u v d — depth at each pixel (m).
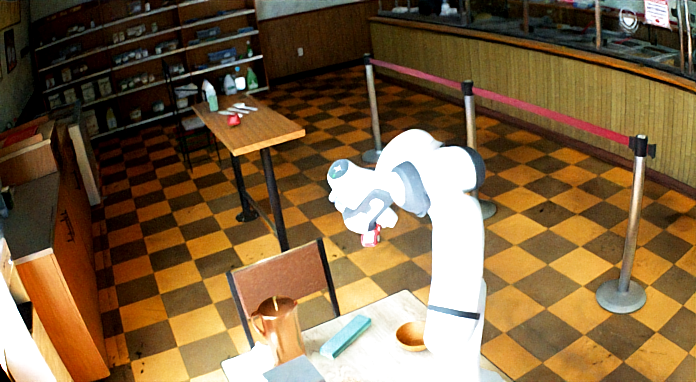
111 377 2.619
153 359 2.765
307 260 2.099
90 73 6.552
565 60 4.452
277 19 7.848
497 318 2.778
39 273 2.179
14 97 4.413
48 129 3.333
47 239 2.257
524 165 4.473
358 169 1.523
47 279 2.207
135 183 5.239
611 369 2.242
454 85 3.665
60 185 3.042
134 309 3.229
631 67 3.775
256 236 3.951
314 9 8.058
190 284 3.450
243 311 2.018
